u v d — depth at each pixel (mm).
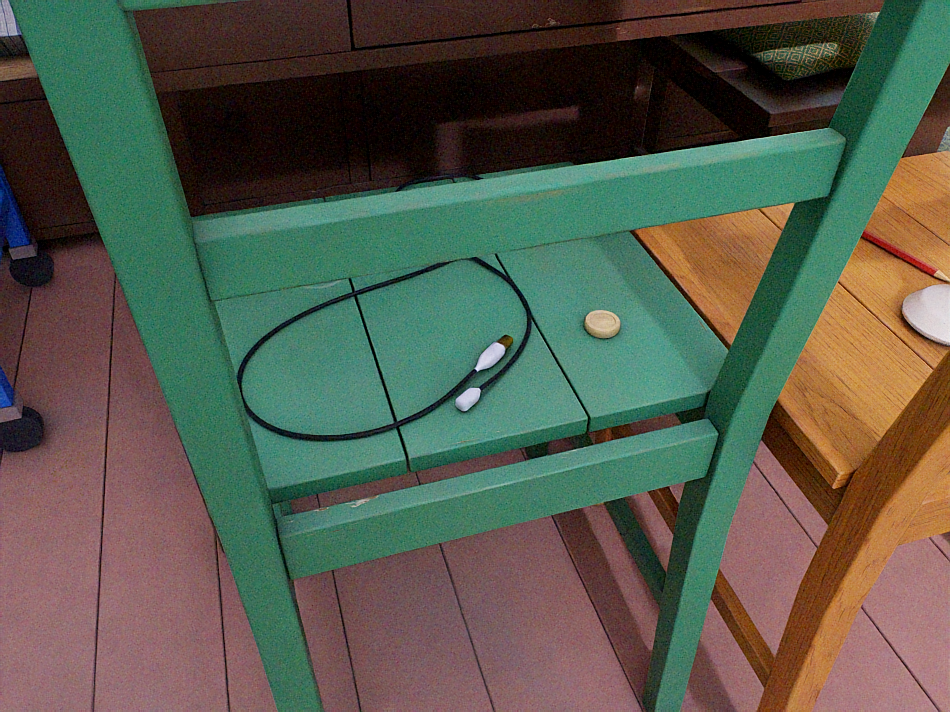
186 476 1132
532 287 714
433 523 573
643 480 616
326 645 940
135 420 1215
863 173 429
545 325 673
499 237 394
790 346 534
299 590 995
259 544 520
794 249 479
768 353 532
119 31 268
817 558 610
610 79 1660
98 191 308
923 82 392
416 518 563
